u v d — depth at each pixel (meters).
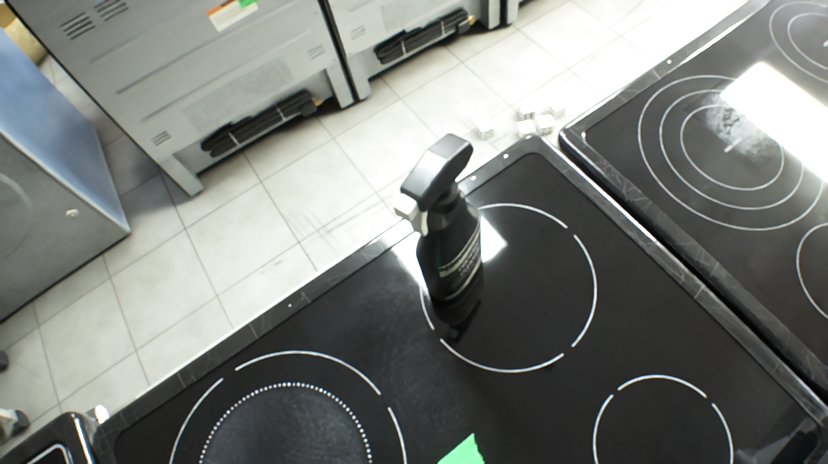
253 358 0.586
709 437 0.512
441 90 2.017
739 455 0.499
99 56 1.201
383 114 1.966
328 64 1.738
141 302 1.596
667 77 0.785
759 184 0.673
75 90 2.173
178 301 1.593
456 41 2.163
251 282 1.617
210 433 0.541
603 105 0.759
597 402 0.540
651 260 0.624
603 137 0.729
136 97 1.357
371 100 2.009
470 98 1.985
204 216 1.762
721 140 0.715
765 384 0.535
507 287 0.616
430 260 0.507
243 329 0.604
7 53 1.443
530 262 0.632
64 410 1.408
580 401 0.542
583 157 0.711
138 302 1.597
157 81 1.367
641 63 2.037
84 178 1.567
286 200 1.778
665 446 0.511
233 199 1.794
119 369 1.477
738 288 0.596
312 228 1.712
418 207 0.403
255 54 1.521
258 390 0.565
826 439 0.496
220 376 0.575
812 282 0.594
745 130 0.723
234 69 1.507
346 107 1.992
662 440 0.514
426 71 2.078
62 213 1.469
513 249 0.643
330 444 0.531
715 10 2.197
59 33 1.093
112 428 0.543
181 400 0.561
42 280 1.580
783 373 0.538
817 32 0.830
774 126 0.724
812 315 0.572
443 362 0.573
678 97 0.762
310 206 1.760
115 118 1.356
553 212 0.668
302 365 0.579
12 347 1.521
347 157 1.864
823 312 0.573
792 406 0.520
